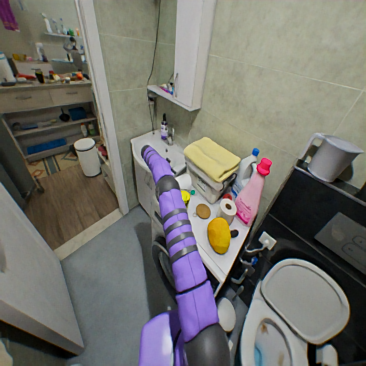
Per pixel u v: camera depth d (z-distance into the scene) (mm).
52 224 1632
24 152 2222
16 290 587
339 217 645
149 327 470
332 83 616
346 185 658
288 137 789
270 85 774
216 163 885
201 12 780
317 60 626
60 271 1267
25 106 1954
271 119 820
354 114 599
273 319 944
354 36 541
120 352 1053
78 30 3610
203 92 1078
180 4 841
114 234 1648
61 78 2339
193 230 825
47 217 1681
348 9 532
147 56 1268
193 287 344
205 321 315
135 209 1918
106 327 1131
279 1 652
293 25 644
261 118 856
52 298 878
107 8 942
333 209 662
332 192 645
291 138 781
